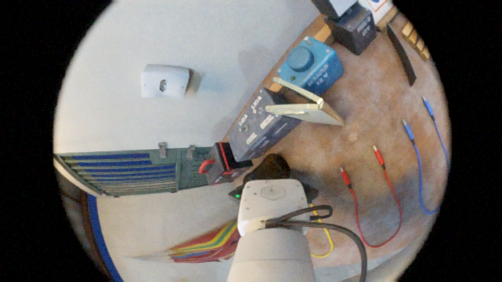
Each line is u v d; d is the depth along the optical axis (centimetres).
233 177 44.8
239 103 43.6
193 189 134.9
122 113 22.3
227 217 138.7
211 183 42.1
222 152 36.4
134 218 72.4
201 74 27.6
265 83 34.9
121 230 51.9
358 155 17.0
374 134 14.3
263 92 24.2
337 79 18.9
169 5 8.2
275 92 26.7
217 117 45.6
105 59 7.4
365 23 6.2
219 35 19.9
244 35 21.8
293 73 18.6
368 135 15.3
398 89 8.7
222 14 15.3
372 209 13.2
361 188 16.0
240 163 37.9
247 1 13.5
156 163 54.3
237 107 45.2
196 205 127.1
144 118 29.3
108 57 7.8
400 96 8.7
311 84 17.9
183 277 60.5
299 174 27.5
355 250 13.1
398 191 9.2
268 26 20.8
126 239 49.9
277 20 19.5
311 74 16.1
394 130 10.9
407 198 7.0
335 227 7.1
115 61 10.3
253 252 7.3
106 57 7.3
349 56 15.4
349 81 16.9
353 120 17.5
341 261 14.7
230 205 151.0
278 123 22.9
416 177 6.0
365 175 15.6
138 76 18.0
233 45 23.5
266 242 8.0
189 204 123.0
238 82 35.0
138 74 17.6
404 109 8.5
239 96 40.5
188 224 108.0
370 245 10.6
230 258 104.6
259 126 25.5
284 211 13.0
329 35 15.3
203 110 39.5
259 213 13.3
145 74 16.5
